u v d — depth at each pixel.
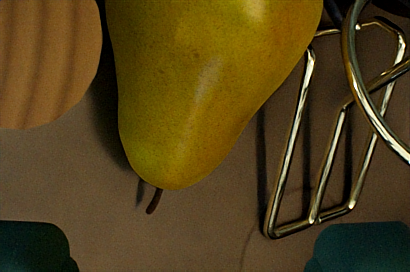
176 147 0.229
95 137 0.252
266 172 0.305
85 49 0.078
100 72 0.248
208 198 0.289
